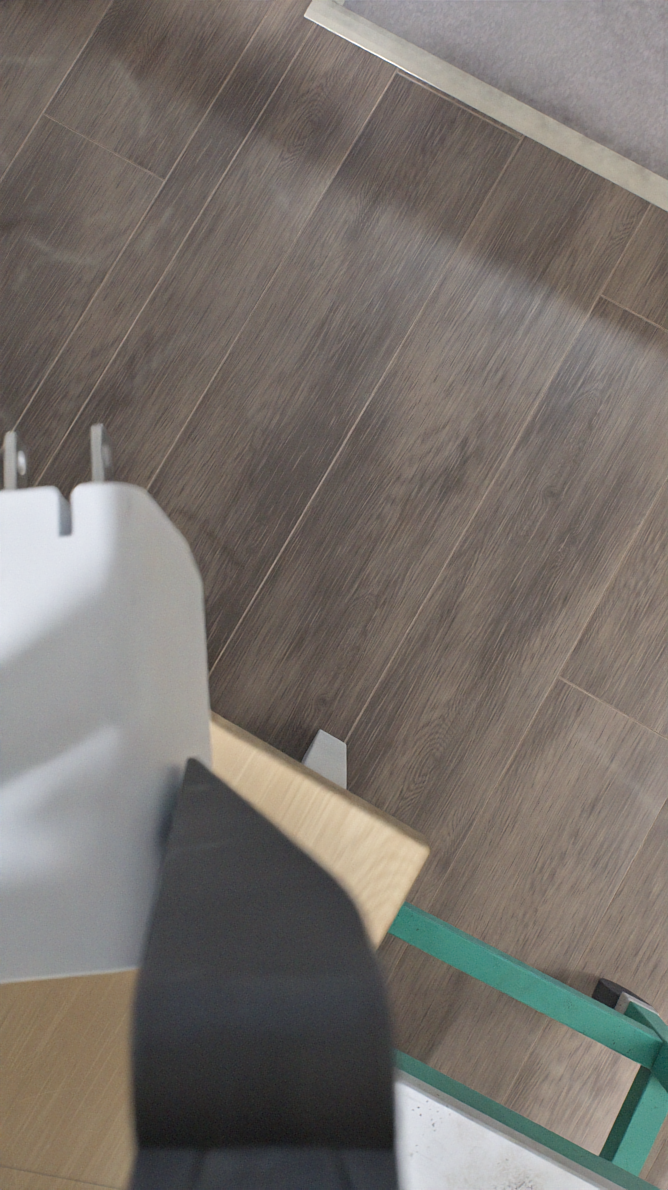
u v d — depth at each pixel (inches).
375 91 48.92
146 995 2.71
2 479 47.48
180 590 6.14
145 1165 2.53
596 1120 44.53
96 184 48.71
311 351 47.82
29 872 4.74
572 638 46.43
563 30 49.06
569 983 45.06
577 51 48.95
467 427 47.38
